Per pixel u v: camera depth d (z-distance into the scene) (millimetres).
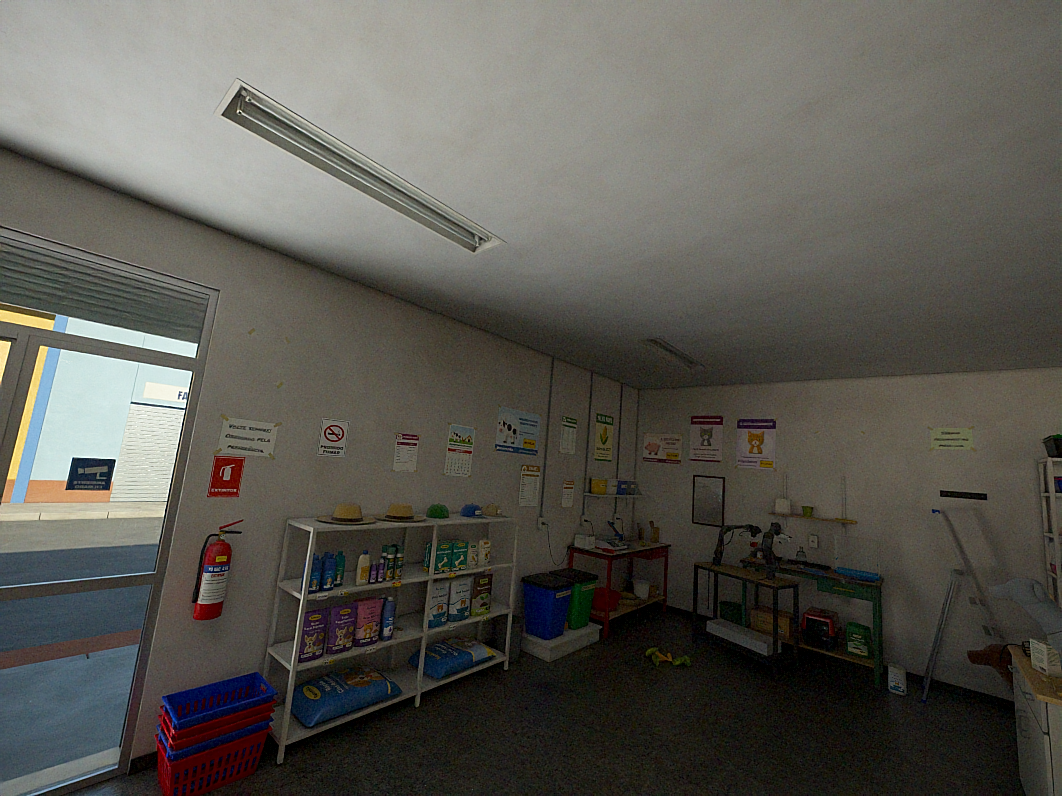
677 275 2771
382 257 2856
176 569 2461
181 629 2469
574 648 4294
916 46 1242
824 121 1520
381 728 2844
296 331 2980
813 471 5014
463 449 4030
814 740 3106
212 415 2610
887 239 2193
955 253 2269
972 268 2401
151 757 2347
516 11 1235
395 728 2855
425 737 2789
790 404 5272
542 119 1612
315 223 2492
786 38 1249
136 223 2383
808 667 4360
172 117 1754
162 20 1348
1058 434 3588
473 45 1346
